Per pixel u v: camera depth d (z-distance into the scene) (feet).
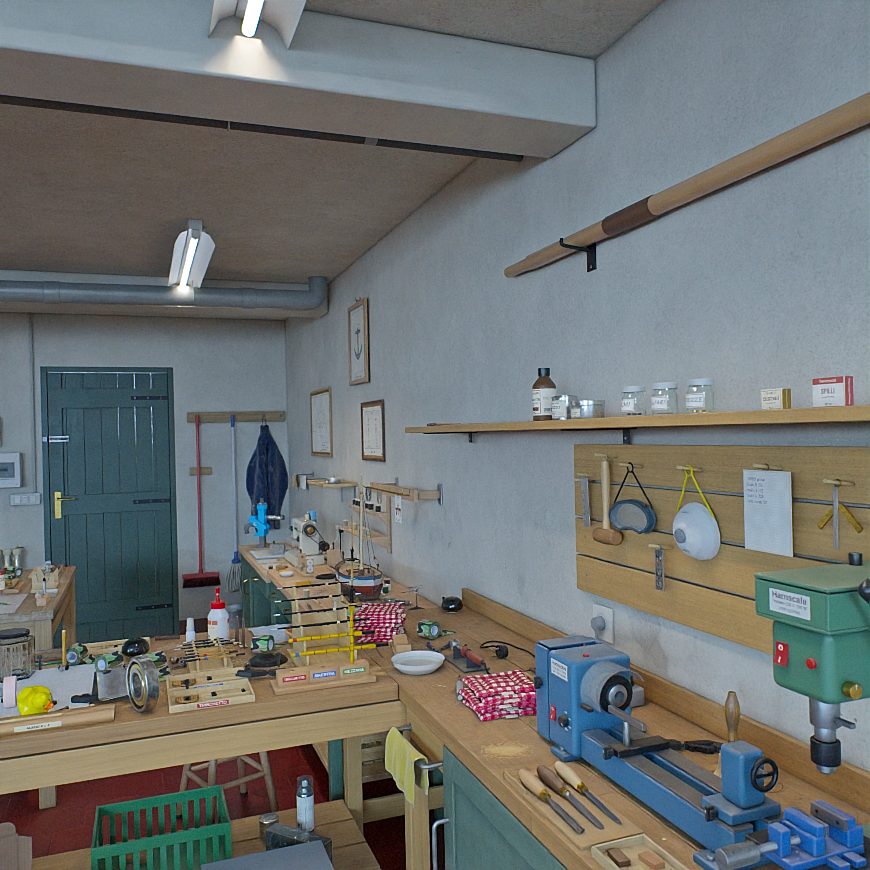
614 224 5.896
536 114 6.161
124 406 18.853
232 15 5.337
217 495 19.601
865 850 3.002
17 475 17.718
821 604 2.822
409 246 10.842
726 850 2.841
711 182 4.913
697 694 5.323
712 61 5.083
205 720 5.780
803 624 2.907
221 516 19.632
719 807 3.604
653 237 5.706
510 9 5.589
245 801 10.374
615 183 6.144
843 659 2.862
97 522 18.684
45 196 9.591
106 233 11.368
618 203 6.112
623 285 6.074
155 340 19.106
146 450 19.084
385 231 11.623
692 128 5.280
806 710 4.477
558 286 7.015
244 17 5.357
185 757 5.733
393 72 5.744
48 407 18.268
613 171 6.166
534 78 6.157
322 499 16.504
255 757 11.792
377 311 12.372
